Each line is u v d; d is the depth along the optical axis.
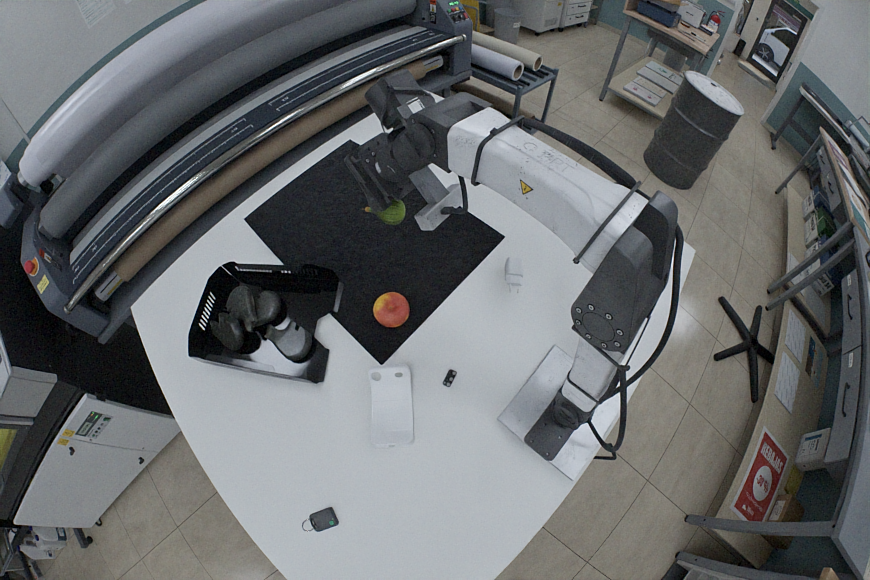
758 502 0.780
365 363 0.628
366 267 0.726
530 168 0.244
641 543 0.947
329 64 0.998
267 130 0.824
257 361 0.623
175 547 0.925
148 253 0.786
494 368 0.618
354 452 0.548
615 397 0.566
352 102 1.046
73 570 0.602
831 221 1.220
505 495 0.505
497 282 0.706
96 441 0.725
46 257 0.527
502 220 0.786
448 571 0.441
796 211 1.600
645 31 3.068
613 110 2.299
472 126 0.272
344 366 0.626
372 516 0.492
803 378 1.015
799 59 1.473
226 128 0.845
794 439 0.875
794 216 1.570
